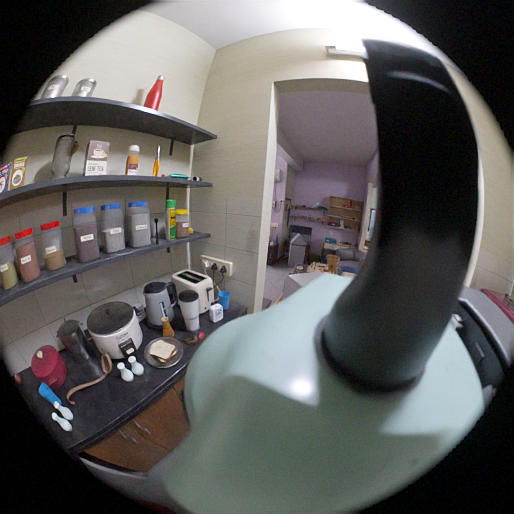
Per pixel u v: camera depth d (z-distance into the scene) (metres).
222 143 0.859
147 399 0.369
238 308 1.018
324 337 0.070
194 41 0.436
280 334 0.076
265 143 0.756
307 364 0.058
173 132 0.681
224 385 0.050
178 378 0.526
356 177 3.803
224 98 0.766
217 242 1.038
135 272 0.797
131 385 0.386
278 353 0.064
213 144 0.886
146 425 0.351
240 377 0.052
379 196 0.052
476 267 0.349
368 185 3.240
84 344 0.394
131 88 0.387
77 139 0.297
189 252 1.178
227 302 0.976
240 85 0.697
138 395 0.359
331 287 0.129
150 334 0.680
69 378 0.236
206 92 0.800
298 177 4.526
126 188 0.643
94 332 0.394
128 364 0.472
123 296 0.734
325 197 4.344
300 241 3.948
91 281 0.547
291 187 4.468
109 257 0.479
